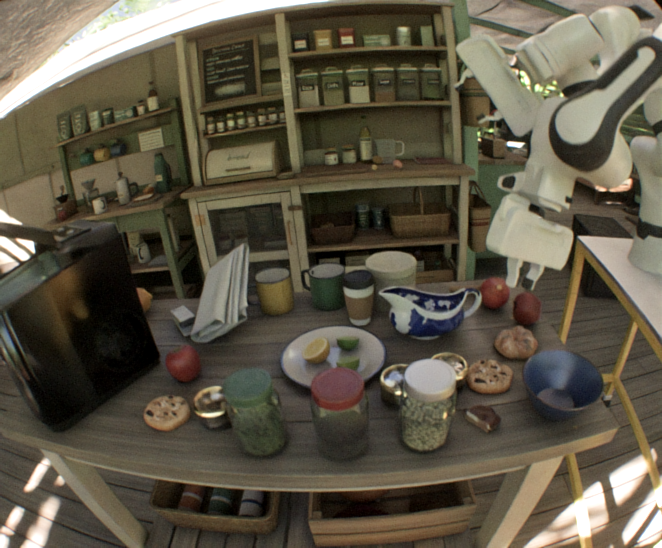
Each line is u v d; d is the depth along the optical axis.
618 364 1.234
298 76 1.750
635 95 0.301
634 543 0.723
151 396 0.645
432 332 0.707
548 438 0.467
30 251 2.554
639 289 0.744
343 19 1.802
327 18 1.802
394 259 0.852
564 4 2.820
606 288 2.139
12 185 2.261
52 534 0.963
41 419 0.519
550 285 2.421
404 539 0.810
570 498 1.013
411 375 0.475
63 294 0.527
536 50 0.448
